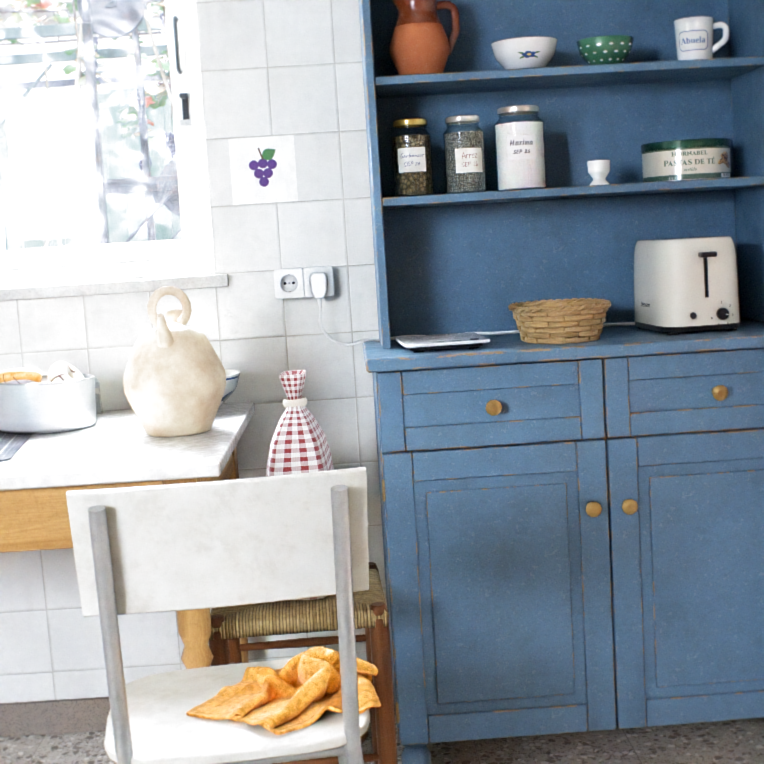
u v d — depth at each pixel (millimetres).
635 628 2507
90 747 2866
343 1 2797
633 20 2797
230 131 2821
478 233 2839
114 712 1620
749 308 2799
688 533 2490
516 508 2473
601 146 2826
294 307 2870
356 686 1664
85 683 2953
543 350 2421
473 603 2492
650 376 2451
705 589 2504
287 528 1605
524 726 2523
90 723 2959
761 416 2468
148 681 1935
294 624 2260
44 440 2442
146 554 1589
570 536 2489
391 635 2541
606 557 2489
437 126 2810
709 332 2545
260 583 1618
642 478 2480
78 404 2550
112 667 1600
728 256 2518
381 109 2801
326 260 2861
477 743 2762
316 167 2837
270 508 1593
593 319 2487
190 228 2976
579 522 2482
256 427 2898
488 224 2838
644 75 2658
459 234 2838
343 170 2839
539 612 2498
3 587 2921
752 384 2466
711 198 2847
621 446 2465
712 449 2472
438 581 2484
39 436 2501
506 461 2461
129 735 1638
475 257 2845
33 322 2854
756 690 2534
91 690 2955
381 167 2816
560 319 2473
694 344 2428
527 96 2809
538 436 2457
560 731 2526
